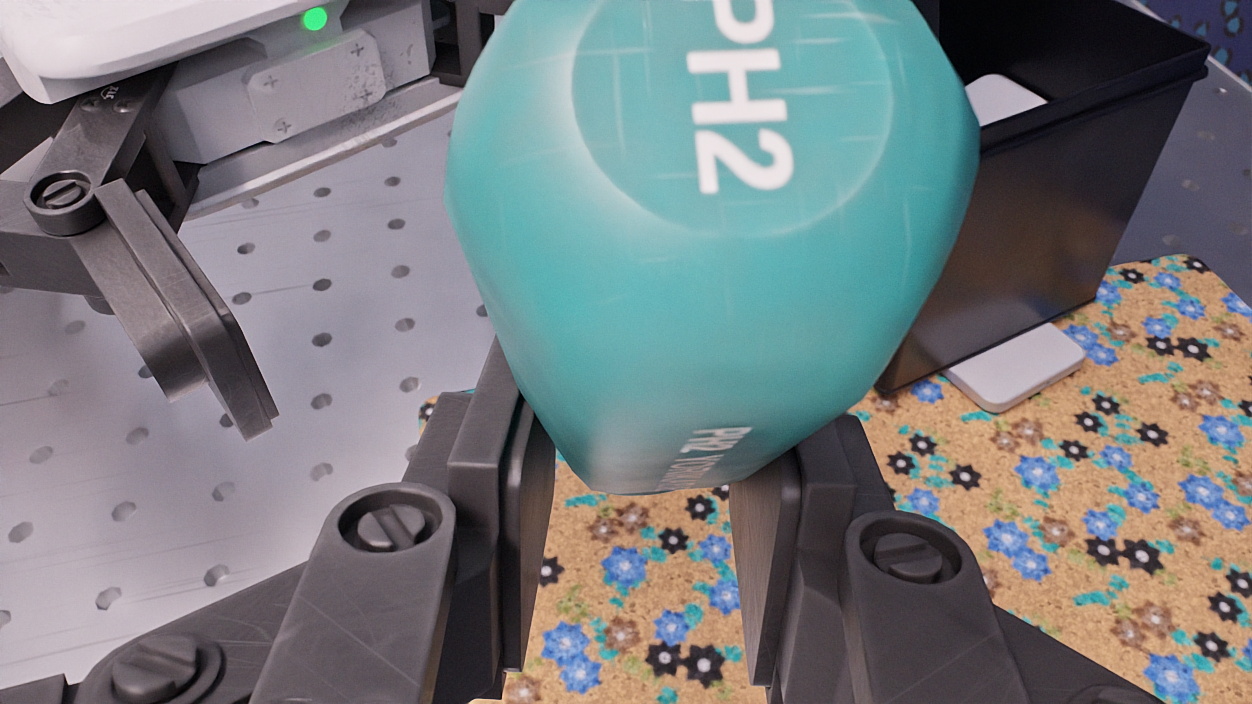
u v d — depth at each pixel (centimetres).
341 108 20.0
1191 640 40.8
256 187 19.4
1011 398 48.9
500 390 10.0
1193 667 39.9
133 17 15.8
